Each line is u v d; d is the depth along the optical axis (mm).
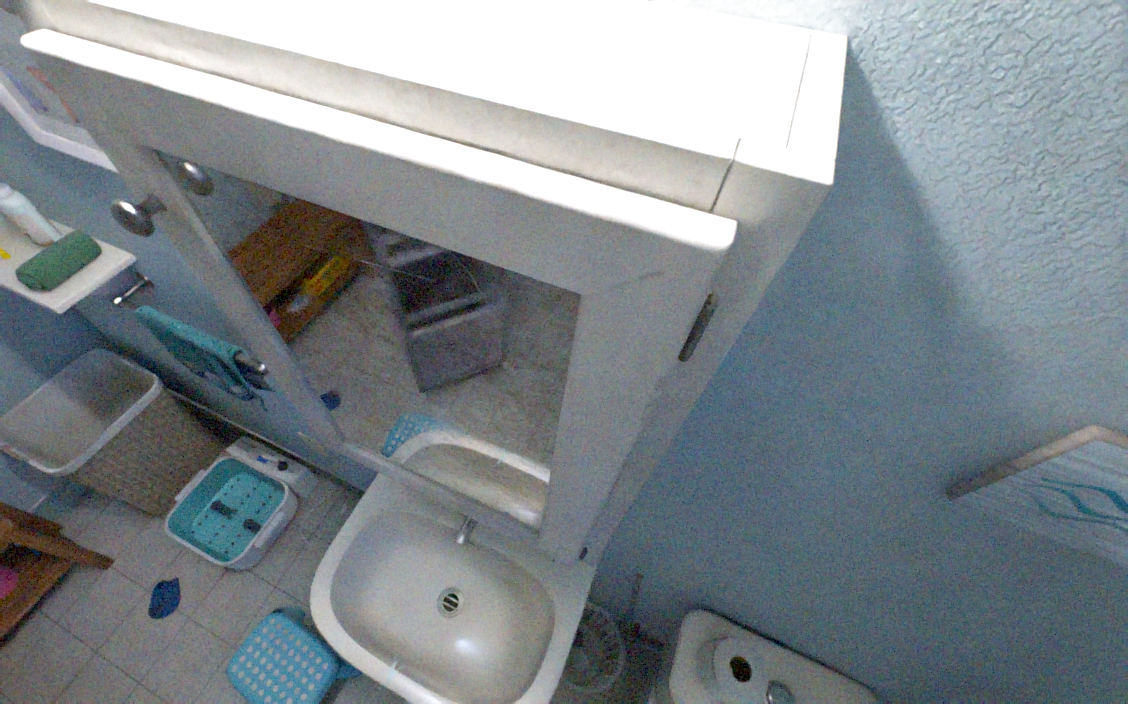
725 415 535
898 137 276
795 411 482
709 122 195
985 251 300
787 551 712
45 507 1769
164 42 262
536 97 204
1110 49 217
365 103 233
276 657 1396
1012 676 699
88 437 1761
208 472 1788
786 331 413
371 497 1070
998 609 587
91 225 961
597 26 254
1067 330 314
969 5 226
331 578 969
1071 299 299
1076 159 250
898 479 491
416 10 264
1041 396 356
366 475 1609
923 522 525
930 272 324
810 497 582
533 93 206
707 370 269
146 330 1425
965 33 233
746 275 212
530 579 1012
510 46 237
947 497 479
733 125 193
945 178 281
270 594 1677
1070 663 607
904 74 254
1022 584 531
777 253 198
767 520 669
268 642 1419
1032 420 374
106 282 1021
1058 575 494
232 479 1894
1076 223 270
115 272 963
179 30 251
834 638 888
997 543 498
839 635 867
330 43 233
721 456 600
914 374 389
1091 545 425
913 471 473
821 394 449
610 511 491
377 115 236
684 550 884
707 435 579
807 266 359
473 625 1036
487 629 1032
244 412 1710
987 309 326
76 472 1454
